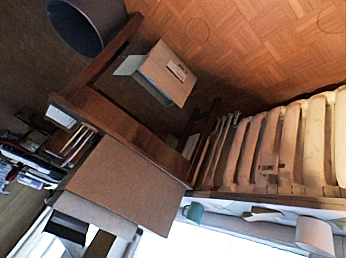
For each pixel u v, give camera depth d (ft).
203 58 3.828
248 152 3.299
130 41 4.208
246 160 3.220
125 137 2.923
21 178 9.649
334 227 2.094
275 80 3.653
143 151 2.969
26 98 9.072
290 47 3.147
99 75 3.688
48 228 5.397
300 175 2.766
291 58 3.267
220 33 3.348
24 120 10.881
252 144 3.366
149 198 2.894
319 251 2.122
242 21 3.097
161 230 2.898
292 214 2.247
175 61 3.953
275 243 2.583
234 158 3.481
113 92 6.006
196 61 3.940
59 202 2.342
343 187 2.163
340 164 2.232
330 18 2.737
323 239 1.968
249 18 3.034
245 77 3.817
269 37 3.136
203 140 3.832
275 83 3.700
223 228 3.239
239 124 3.958
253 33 3.170
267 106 4.183
